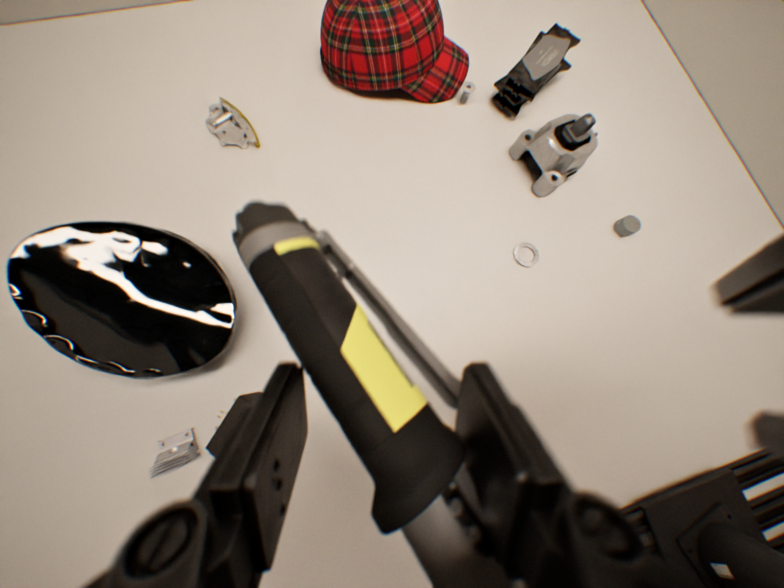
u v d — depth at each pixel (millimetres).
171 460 323
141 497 329
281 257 100
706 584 317
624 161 480
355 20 382
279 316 94
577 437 374
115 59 463
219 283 333
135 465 336
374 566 328
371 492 345
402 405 81
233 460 53
